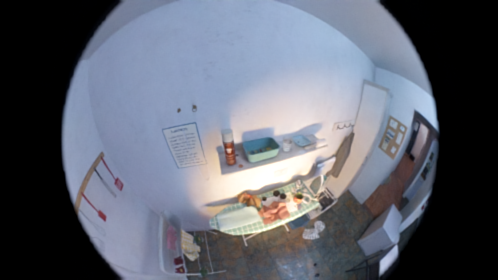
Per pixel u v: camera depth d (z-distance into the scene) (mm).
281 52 535
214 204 1045
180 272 451
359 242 730
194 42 391
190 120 590
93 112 243
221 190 956
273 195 1033
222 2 292
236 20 380
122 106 380
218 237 1276
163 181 726
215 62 480
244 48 480
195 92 526
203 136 662
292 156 701
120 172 540
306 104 767
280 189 1087
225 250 1105
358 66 717
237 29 412
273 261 948
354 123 1157
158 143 582
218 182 893
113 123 384
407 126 494
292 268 804
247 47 481
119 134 436
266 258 999
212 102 582
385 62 456
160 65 386
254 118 705
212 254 1025
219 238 1263
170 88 468
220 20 360
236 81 563
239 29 415
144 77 377
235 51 477
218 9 316
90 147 225
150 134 536
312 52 568
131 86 361
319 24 449
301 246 1083
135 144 519
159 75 411
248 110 668
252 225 784
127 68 296
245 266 900
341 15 253
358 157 1134
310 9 336
